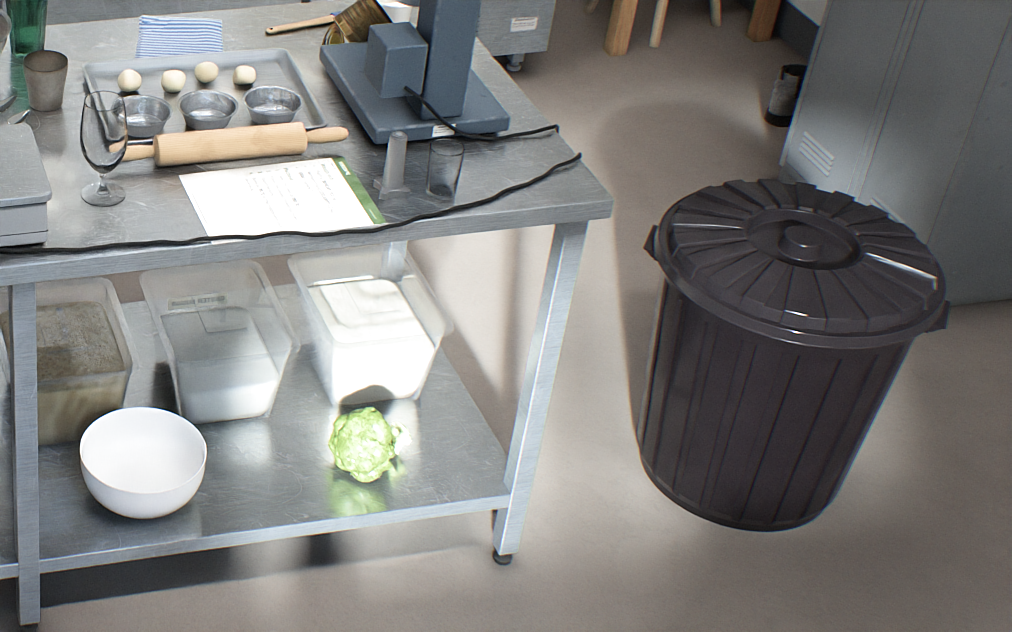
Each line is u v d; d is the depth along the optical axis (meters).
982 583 3.293
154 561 3.313
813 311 3.053
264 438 3.321
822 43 4.236
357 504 3.168
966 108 3.754
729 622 3.198
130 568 3.297
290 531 3.130
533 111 3.024
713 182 4.489
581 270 4.148
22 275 2.628
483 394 3.748
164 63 3.141
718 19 5.225
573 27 5.231
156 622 3.181
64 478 3.221
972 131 3.743
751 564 3.324
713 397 3.239
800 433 3.214
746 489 3.329
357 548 3.347
